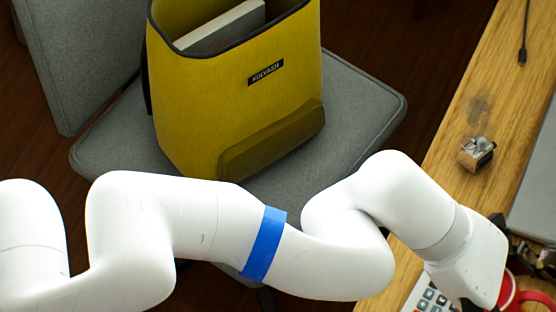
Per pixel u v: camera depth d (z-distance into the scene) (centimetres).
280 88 230.9
